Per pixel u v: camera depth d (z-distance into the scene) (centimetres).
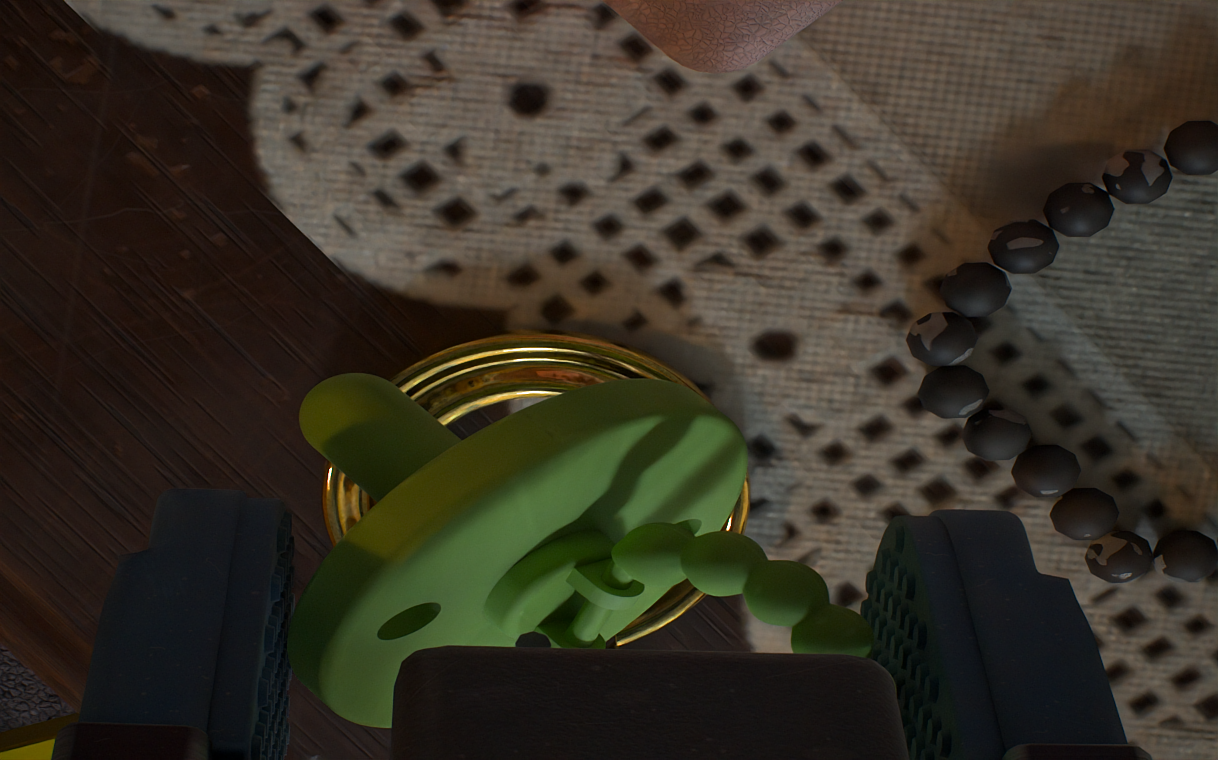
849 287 34.2
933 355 33.7
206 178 33.9
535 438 24.4
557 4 33.2
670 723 18.0
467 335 34.5
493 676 18.4
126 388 34.6
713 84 33.5
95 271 34.2
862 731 18.1
